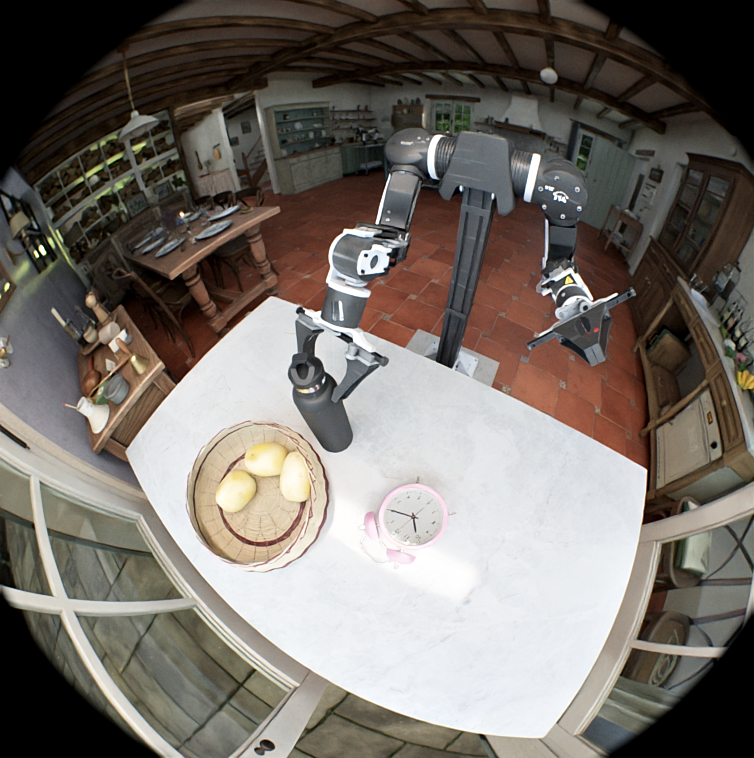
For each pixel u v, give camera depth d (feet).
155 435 1.741
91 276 6.089
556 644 0.814
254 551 1.283
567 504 1.377
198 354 5.570
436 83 10.421
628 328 5.883
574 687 0.534
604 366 5.003
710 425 1.788
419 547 1.197
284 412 1.871
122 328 2.381
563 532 1.272
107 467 1.506
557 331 0.919
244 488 1.349
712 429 1.718
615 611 0.823
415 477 1.581
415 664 0.885
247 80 5.152
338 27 2.650
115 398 1.588
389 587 1.193
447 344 2.500
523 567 1.186
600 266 8.261
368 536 1.289
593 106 5.699
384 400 1.909
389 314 5.993
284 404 1.910
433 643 0.966
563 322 0.926
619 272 8.221
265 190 16.774
